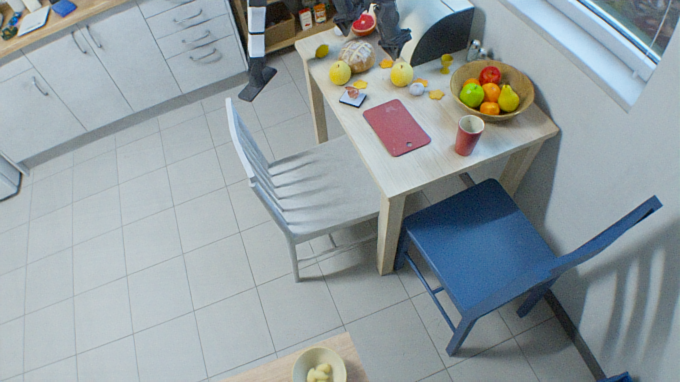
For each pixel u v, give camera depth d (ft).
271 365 2.625
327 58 5.081
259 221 6.779
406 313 5.534
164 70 7.621
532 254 4.178
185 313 6.101
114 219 7.360
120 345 5.990
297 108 8.103
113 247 7.013
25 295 6.781
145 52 7.174
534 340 5.013
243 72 8.545
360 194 4.977
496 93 3.980
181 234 6.911
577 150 3.816
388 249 5.094
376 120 4.331
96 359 5.924
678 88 2.440
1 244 7.545
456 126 4.133
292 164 5.427
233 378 2.619
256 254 6.445
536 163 4.558
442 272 4.261
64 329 6.289
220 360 5.619
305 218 4.925
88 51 6.747
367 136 4.264
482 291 4.072
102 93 7.533
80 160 8.421
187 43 7.192
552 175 4.345
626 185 3.323
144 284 6.499
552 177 4.357
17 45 6.040
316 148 5.507
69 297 6.605
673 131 2.630
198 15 6.822
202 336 5.856
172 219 7.122
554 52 3.625
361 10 4.272
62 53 6.589
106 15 6.357
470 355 5.078
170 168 7.808
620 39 3.184
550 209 4.590
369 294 5.771
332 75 4.635
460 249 4.364
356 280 5.920
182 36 7.178
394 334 5.408
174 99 8.500
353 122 4.407
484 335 5.179
